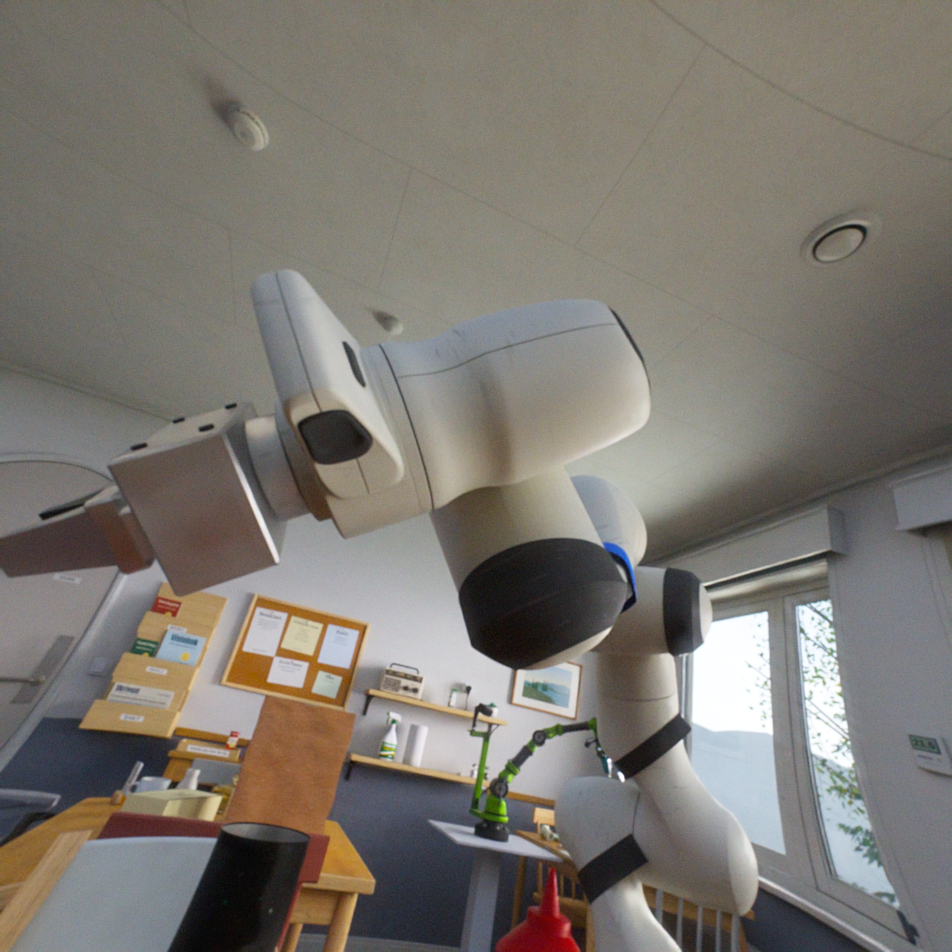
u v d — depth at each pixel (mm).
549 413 251
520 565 293
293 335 192
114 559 224
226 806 1650
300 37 1536
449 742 3588
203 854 941
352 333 2547
